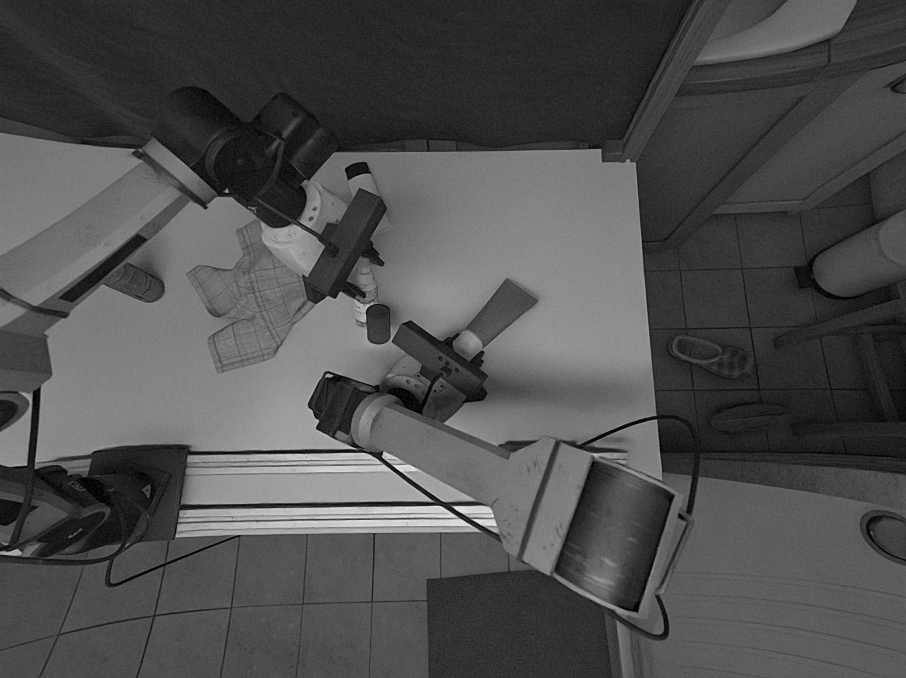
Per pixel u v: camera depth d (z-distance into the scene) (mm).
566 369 802
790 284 1631
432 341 601
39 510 556
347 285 650
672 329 1606
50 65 776
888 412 1389
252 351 811
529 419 786
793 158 1338
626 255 842
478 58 698
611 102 783
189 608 1459
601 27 660
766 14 882
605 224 855
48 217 871
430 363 599
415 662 1416
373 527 729
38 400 473
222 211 871
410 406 568
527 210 863
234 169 423
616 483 313
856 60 826
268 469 747
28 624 1470
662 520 316
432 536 1485
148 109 804
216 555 1486
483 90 756
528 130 853
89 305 838
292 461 754
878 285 1494
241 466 750
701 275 1643
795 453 1479
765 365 1576
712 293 1629
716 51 814
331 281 535
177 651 1439
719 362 1511
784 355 1582
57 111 850
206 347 820
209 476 777
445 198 870
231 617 1451
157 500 732
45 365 407
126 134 900
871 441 1525
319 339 820
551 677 1397
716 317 1612
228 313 791
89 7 673
